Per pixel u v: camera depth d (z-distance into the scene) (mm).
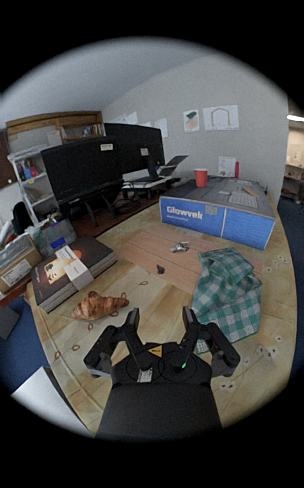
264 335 164
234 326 199
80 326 259
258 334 172
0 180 1228
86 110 1676
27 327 847
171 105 1174
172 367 70
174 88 984
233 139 1010
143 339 227
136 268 408
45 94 781
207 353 178
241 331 188
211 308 246
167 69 813
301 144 1607
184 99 1029
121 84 1097
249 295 227
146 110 1413
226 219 412
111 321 270
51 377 179
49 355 187
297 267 897
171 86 981
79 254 427
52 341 218
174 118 1279
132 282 364
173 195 537
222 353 75
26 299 364
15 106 676
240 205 382
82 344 221
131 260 440
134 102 1414
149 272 386
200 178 589
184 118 1204
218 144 1162
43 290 301
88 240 498
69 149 478
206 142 1241
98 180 653
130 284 358
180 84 908
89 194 655
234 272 278
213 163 1344
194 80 788
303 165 1883
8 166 1251
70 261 400
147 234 560
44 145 1440
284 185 2693
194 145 1363
